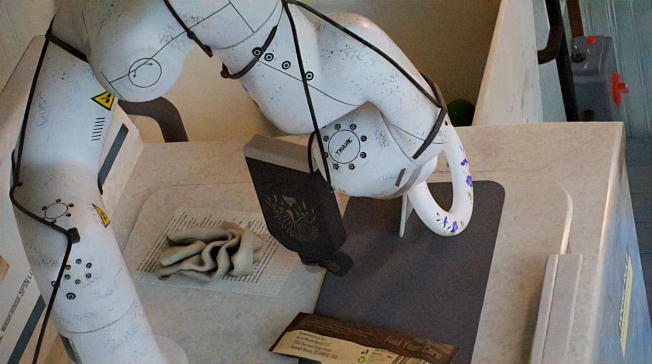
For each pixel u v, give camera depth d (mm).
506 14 2311
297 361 1763
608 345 1824
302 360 1759
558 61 2753
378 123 1580
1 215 1863
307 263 1856
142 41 1456
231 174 2047
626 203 1997
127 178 2082
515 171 1925
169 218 1996
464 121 2609
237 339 1809
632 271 2019
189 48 1482
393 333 1737
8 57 2231
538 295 1761
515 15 2382
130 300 1607
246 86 1531
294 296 1842
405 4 2611
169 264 1901
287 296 1845
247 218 1964
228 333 1819
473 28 2609
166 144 2124
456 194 1870
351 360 1719
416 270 1828
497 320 1746
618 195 1912
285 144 1782
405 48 2655
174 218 1993
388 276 1830
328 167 1591
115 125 2083
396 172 1595
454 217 1829
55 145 1628
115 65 1459
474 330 1738
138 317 1623
